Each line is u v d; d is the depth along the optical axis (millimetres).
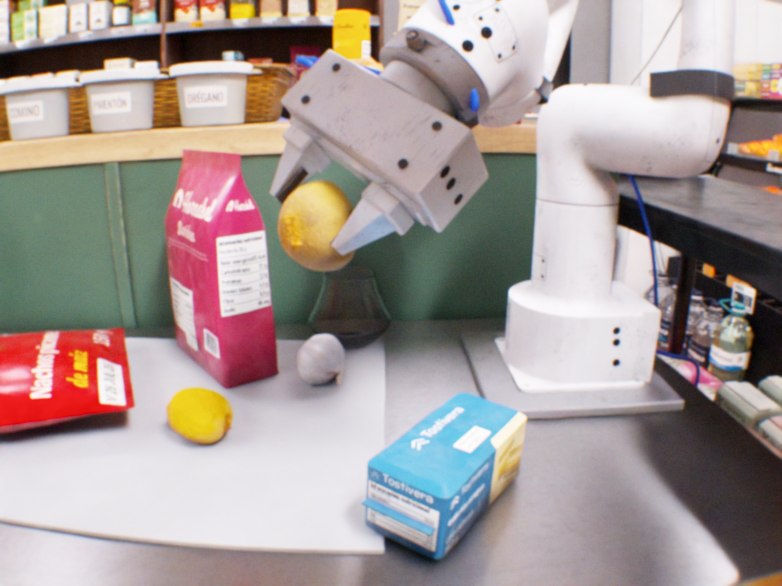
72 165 660
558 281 538
